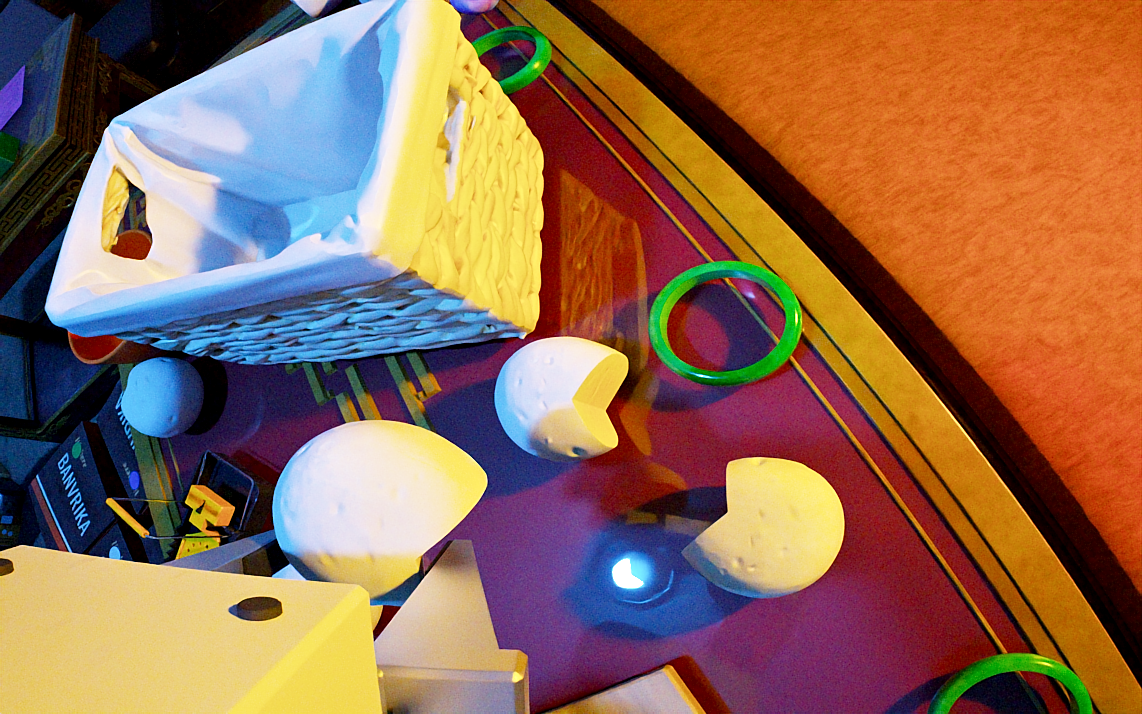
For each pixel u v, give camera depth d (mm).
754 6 533
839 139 472
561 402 270
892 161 452
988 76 439
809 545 225
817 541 226
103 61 960
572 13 710
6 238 823
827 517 230
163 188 322
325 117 297
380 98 295
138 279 316
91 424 750
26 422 1309
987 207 418
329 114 295
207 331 310
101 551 660
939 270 422
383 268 212
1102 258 379
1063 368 375
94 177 297
